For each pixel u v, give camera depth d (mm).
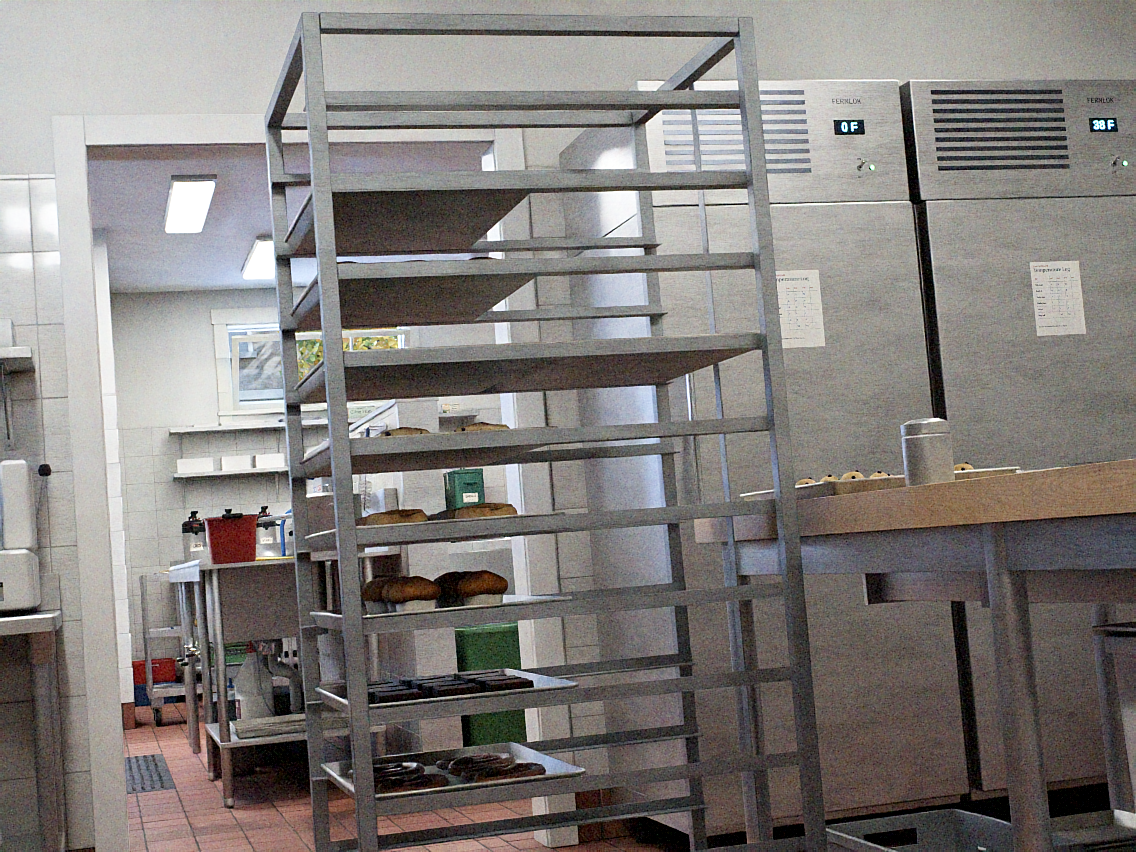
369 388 2677
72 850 4504
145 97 4736
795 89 4406
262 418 12631
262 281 12429
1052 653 4438
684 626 2989
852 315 4369
